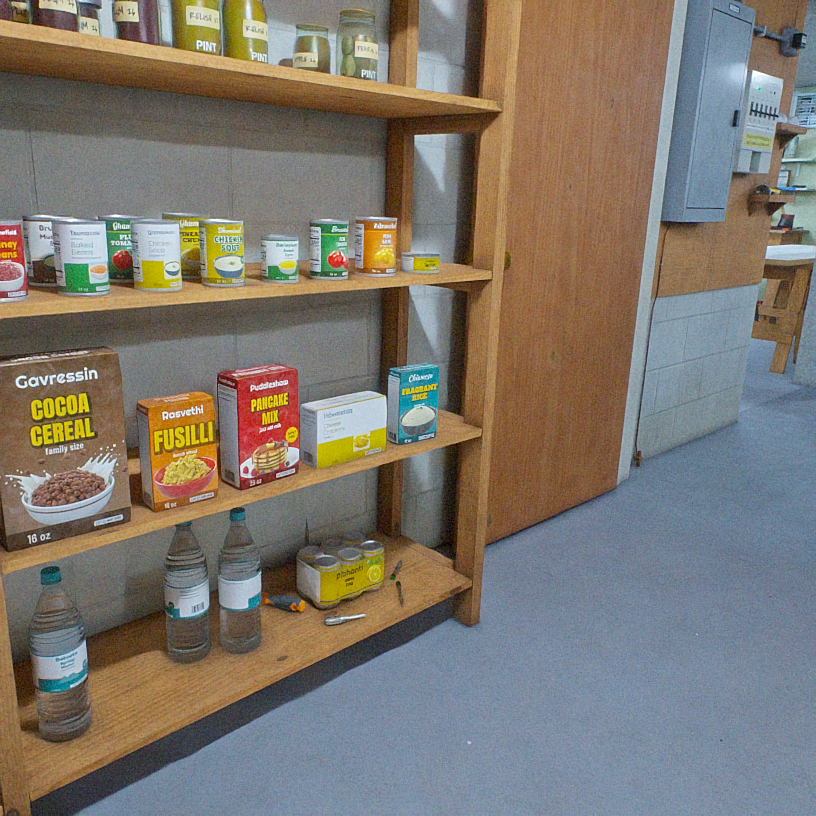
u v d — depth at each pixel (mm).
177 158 1542
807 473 3187
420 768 1485
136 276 1206
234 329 1723
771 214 3551
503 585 2187
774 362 5068
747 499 2885
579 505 2772
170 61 1113
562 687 1744
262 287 1306
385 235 1503
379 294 2004
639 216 2597
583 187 2337
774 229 6916
